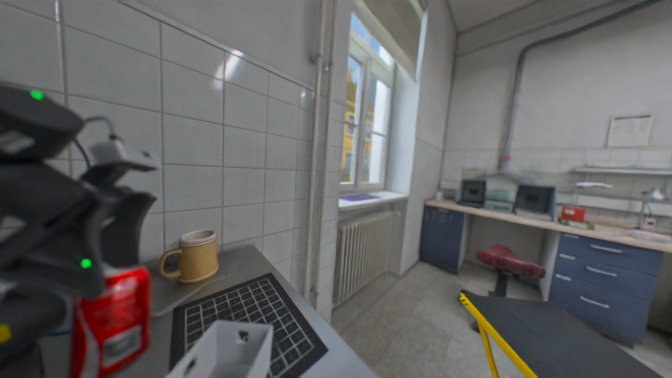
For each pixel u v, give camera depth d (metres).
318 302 0.976
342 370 0.294
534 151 2.009
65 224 0.183
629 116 1.589
